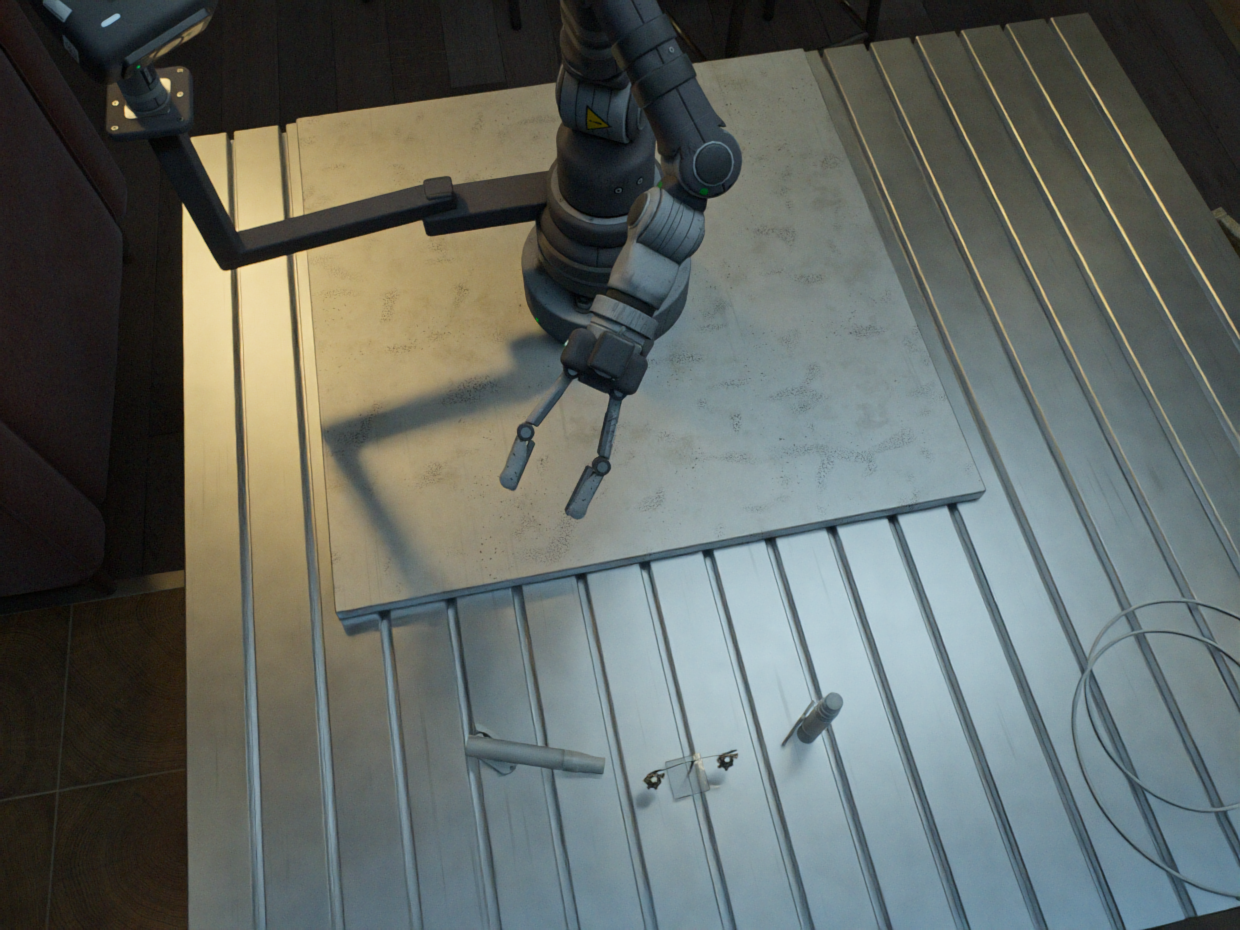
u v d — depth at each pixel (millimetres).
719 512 902
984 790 808
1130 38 2279
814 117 1128
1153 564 900
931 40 1212
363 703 837
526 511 901
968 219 1083
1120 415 971
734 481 916
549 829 792
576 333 642
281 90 2182
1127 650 863
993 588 888
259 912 774
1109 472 942
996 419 968
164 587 1652
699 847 787
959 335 1013
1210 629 872
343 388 959
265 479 932
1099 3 2332
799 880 778
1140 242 1070
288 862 779
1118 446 956
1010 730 830
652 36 598
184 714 1558
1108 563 903
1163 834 794
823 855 785
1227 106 2181
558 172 859
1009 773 814
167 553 1681
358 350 979
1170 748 825
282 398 973
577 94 767
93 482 1514
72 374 1481
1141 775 815
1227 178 2086
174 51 2235
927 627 883
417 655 856
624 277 639
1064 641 866
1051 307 1030
